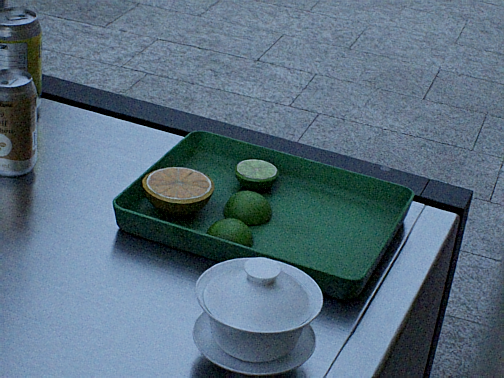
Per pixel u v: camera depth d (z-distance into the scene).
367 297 0.930
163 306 0.891
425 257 0.996
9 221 0.984
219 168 1.105
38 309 0.869
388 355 0.863
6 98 1.005
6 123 1.017
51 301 0.881
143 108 1.233
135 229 0.972
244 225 0.977
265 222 1.018
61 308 0.874
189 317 0.881
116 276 0.923
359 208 1.058
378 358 0.854
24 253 0.940
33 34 1.131
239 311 0.781
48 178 1.062
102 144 1.136
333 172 1.077
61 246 0.956
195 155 1.121
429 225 1.049
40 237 0.965
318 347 0.861
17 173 1.051
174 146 1.083
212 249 0.946
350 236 1.010
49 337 0.838
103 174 1.079
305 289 0.819
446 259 1.060
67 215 1.003
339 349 0.861
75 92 1.255
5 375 0.792
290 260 0.916
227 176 1.091
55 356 0.818
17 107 1.012
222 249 0.941
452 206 1.099
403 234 1.030
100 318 0.867
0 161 1.039
